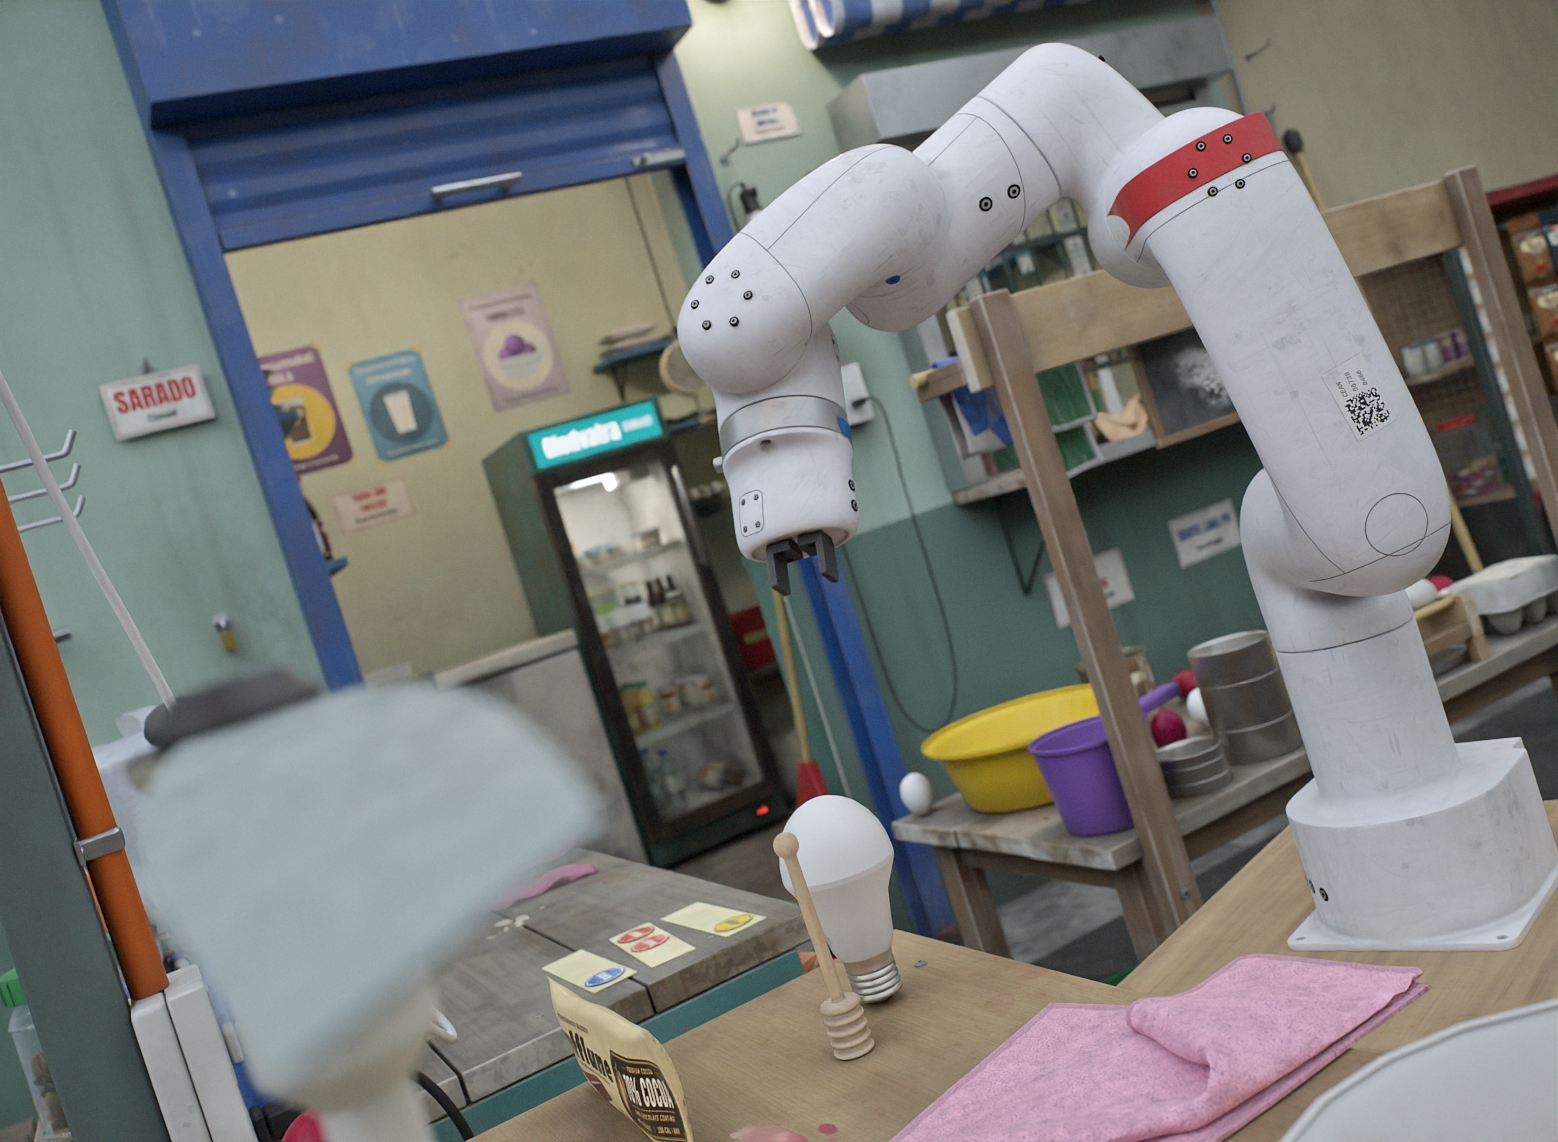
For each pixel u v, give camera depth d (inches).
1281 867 38.26
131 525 97.53
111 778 54.91
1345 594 29.08
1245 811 62.90
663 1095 23.63
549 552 176.54
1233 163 27.14
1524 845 31.05
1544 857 31.73
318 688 7.83
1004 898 123.58
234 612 99.70
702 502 201.31
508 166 109.04
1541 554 138.32
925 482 124.98
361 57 99.91
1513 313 70.70
